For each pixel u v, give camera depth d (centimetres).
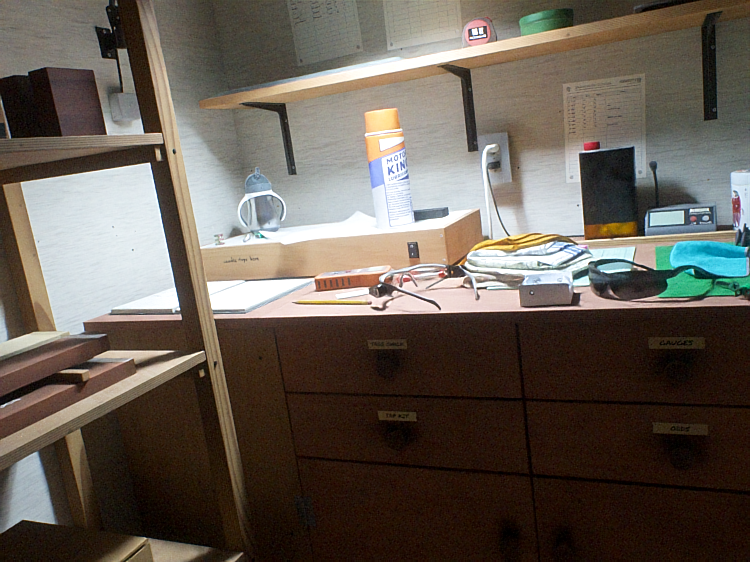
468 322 97.2
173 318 120.8
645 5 118.9
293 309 114.5
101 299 136.3
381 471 111.5
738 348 85.0
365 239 135.7
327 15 162.9
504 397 99.4
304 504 119.4
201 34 169.8
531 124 150.3
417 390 105.0
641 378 90.7
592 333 91.9
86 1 136.2
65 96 87.4
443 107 157.4
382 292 105.1
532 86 148.3
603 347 91.7
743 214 125.8
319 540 120.5
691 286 93.4
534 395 97.4
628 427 93.0
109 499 136.1
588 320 90.1
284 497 121.7
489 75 151.4
